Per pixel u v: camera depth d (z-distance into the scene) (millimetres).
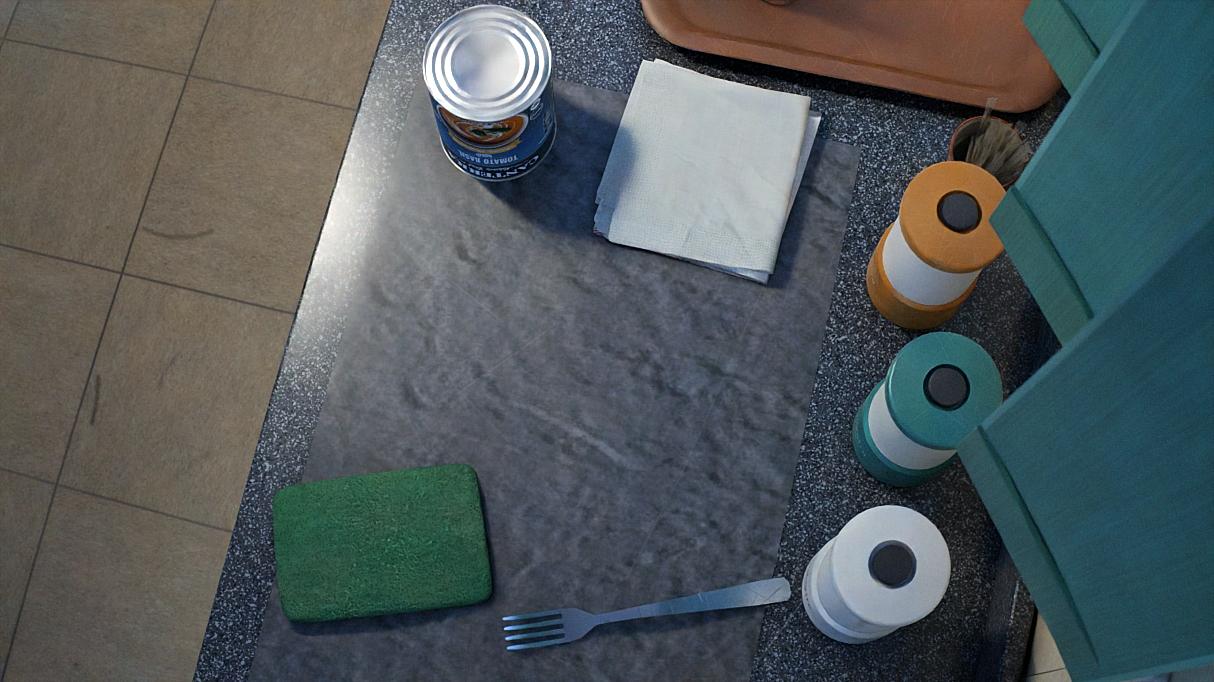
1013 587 1010
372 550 1066
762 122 1143
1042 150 661
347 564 1063
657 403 1105
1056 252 700
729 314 1122
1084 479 597
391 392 1107
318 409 1105
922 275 1020
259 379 2036
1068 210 671
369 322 1120
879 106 1165
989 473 688
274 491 1090
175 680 1936
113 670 1938
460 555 1064
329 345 1117
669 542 1081
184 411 2025
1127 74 560
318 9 2171
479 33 1056
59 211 2095
